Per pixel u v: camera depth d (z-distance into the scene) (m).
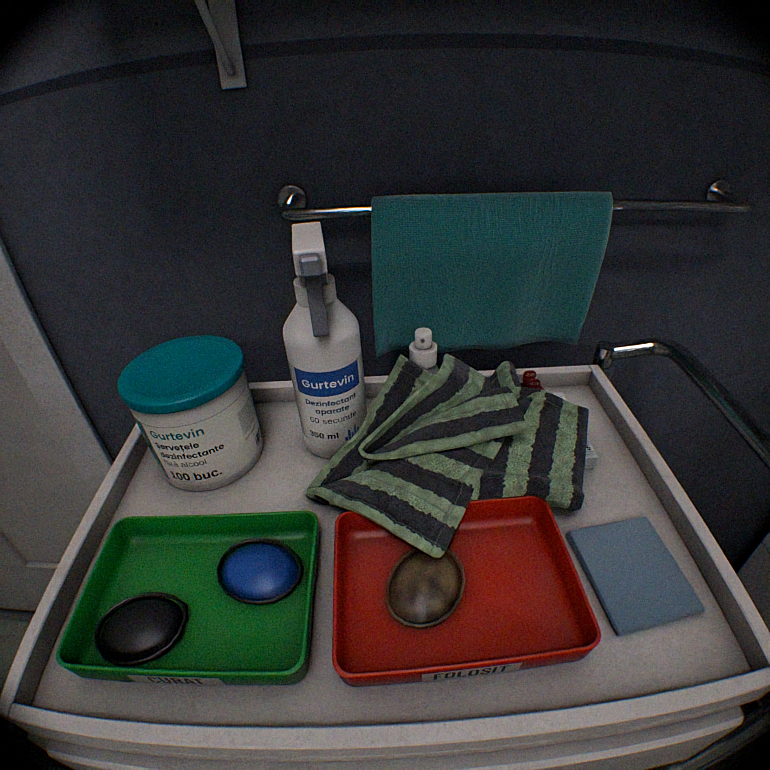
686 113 0.422
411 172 0.456
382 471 0.381
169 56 0.378
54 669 0.277
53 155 0.421
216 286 0.521
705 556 0.318
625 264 0.525
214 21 0.361
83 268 0.497
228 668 0.282
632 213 0.487
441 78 0.404
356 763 0.253
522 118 0.427
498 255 0.422
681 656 0.276
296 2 0.360
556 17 0.373
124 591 0.326
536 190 0.471
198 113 0.411
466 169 0.456
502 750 0.255
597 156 0.450
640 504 0.380
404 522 0.344
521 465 0.386
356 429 0.426
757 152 0.444
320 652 0.293
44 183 0.437
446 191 0.469
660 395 0.651
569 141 0.441
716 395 0.410
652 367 0.619
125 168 0.436
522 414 0.397
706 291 0.549
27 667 0.260
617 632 0.289
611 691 0.263
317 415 0.403
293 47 0.383
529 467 0.385
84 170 0.433
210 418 0.369
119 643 0.284
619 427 0.450
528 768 0.248
